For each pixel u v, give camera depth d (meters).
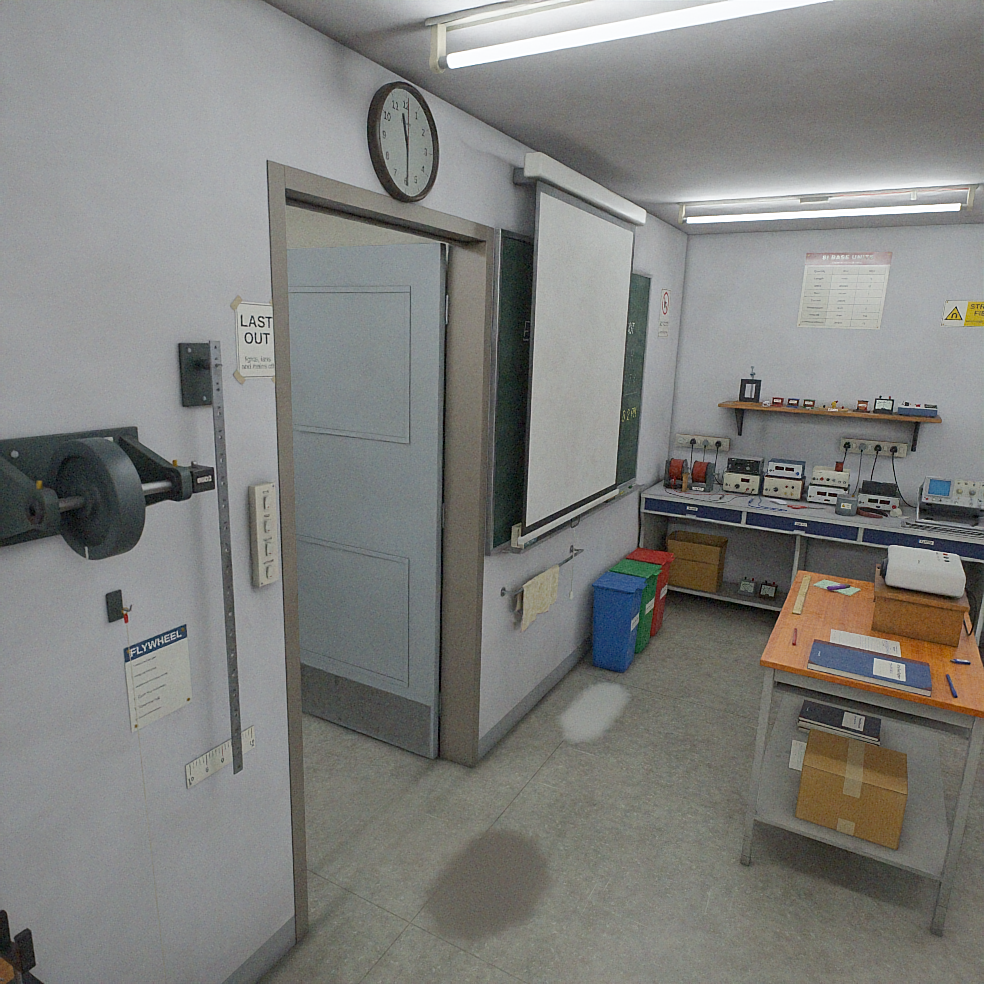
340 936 2.063
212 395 1.458
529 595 2.970
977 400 4.003
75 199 1.221
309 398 2.891
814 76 1.824
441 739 2.930
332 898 2.200
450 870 2.328
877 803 2.203
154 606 1.470
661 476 4.845
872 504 4.124
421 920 2.128
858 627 2.502
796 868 2.387
